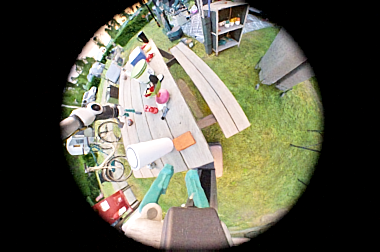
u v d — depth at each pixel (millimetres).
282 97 670
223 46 890
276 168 613
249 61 847
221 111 551
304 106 511
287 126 617
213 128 977
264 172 685
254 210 600
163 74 383
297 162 495
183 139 295
